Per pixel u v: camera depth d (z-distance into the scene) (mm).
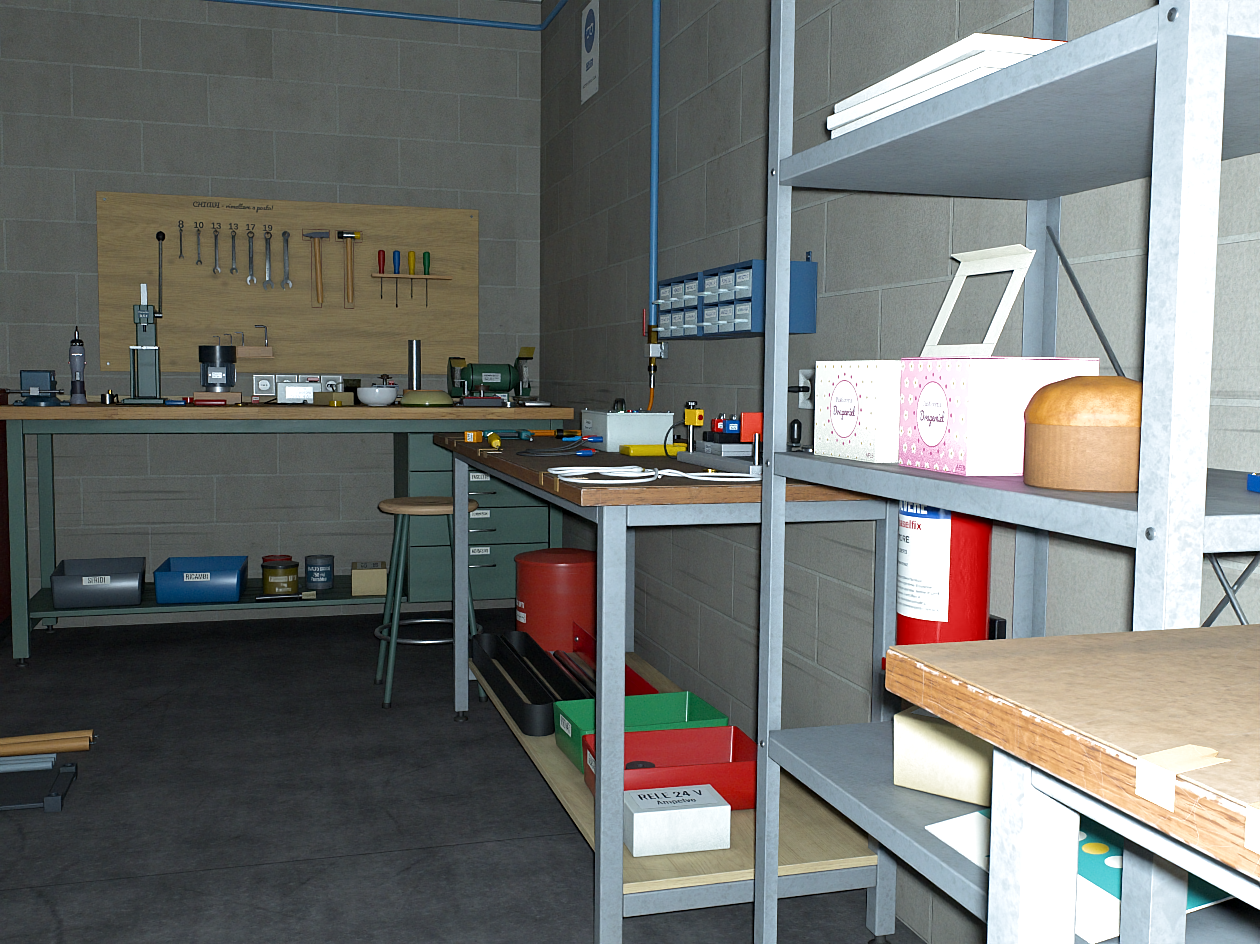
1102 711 649
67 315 4776
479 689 3826
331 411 4392
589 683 3218
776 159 1661
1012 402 1330
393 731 3498
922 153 1439
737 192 3068
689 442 2489
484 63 5162
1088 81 1084
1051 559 1853
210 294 4904
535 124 5244
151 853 2597
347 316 5063
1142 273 1653
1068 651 791
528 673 3170
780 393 1718
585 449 2674
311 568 4761
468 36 5135
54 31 4687
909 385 1448
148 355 4658
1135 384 1165
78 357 4482
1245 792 523
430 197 5141
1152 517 962
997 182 1646
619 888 2029
